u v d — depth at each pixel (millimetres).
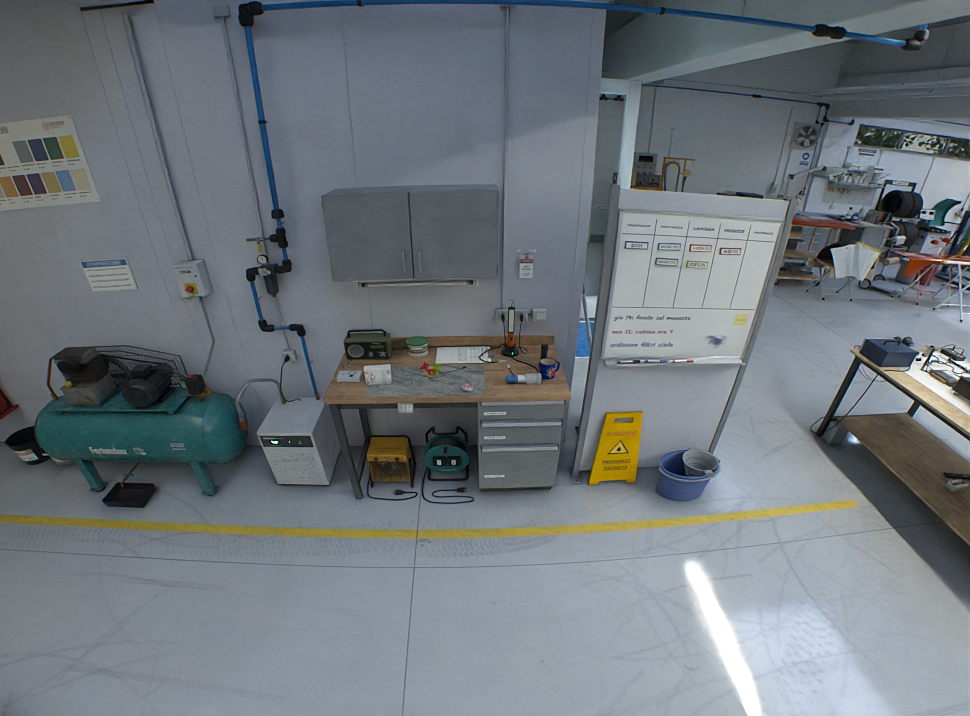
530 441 2620
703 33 3166
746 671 1833
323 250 2466
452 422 3224
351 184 2264
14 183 2071
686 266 2209
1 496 2643
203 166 2137
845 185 8121
